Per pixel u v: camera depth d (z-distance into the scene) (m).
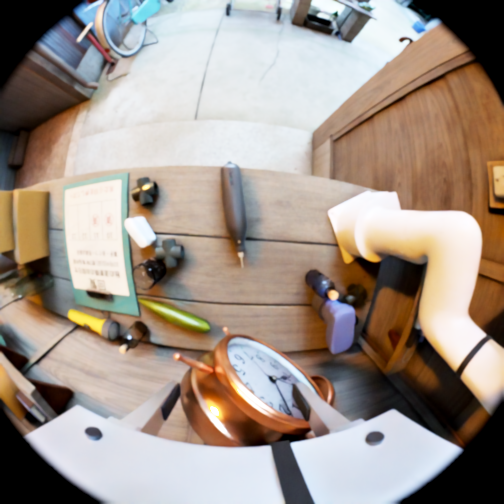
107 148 0.888
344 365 0.372
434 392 0.169
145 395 0.249
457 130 0.158
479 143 0.111
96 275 0.342
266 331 0.402
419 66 0.165
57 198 0.303
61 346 0.268
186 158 0.957
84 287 0.345
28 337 0.216
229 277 0.372
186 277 0.366
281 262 0.374
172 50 0.765
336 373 0.349
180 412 0.233
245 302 0.384
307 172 1.020
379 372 0.323
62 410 0.116
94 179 0.304
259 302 0.386
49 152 0.803
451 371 0.153
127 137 0.891
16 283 0.399
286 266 0.376
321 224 0.365
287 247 0.369
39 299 0.344
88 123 0.820
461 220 0.112
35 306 0.352
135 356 0.346
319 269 0.383
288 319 0.400
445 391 0.142
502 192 0.078
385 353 0.374
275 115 0.941
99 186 0.308
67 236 0.318
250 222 0.355
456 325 0.107
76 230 0.319
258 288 0.380
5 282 0.349
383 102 0.363
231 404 0.078
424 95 0.208
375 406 0.224
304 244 0.371
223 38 0.775
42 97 0.416
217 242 0.357
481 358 0.051
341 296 0.400
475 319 0.139
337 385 0.311
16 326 0.212
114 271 0.344
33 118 0.554
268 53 0.833
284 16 0.720
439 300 0.134
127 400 0.222
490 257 0.126
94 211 0.317
